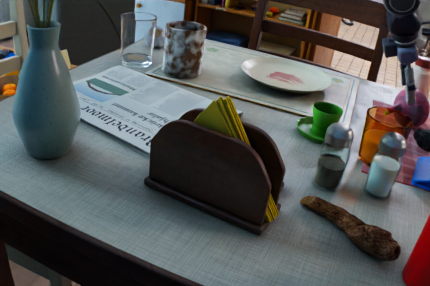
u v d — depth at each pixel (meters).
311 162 0.620
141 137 0.612
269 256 0.438
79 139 0.599
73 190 0.495
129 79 0.788
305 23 2.809
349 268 0.432
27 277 1.255
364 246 0.447
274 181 0.484
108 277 0.473
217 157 0.460
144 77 0.801
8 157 0.534
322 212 0.501
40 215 0.448
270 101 0.791
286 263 0.431
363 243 0.448
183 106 0.715
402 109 0.747
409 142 0.720
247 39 3.106
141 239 0.438
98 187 0.507
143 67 0.882
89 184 0.510
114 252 0.417
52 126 0.506
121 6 2.240
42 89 0.491
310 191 0.554
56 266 0.511
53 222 0.442
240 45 2.984
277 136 0.680
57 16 2.088
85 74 0.816
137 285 0.456
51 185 0.497
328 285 0.408
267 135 0.472
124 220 0.461
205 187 0.484
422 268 0.391
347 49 1.258
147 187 0.520
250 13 2.853
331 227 0.491
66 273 0.507
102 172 0.535
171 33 0.804
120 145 0.599
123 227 0.451
